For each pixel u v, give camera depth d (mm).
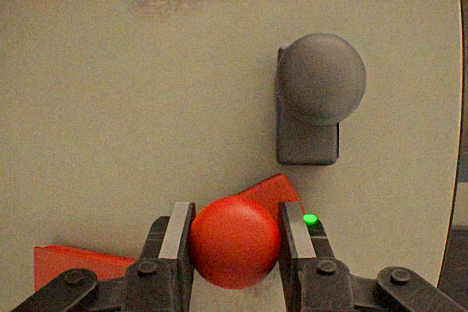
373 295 93
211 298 177
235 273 112
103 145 184
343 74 112
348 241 174
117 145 184
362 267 173
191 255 116
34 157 187
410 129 174
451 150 172
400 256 172
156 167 182
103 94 185
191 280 123
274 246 114
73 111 186
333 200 175
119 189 182
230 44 182
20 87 189
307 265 98
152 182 181
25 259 185
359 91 114
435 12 176
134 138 183
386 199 174
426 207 172
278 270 176
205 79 182
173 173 181
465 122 1060
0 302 185
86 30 188
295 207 131
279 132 163
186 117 182
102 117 185
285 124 162
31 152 187
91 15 188
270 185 162
